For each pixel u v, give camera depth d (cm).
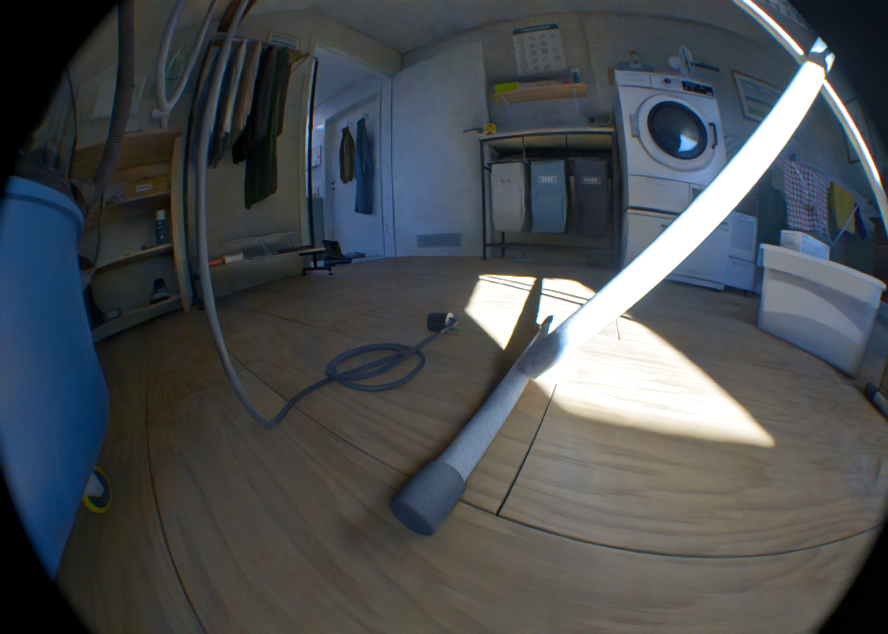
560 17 106.4
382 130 231.6
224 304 90.7
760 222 86.5
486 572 11.1
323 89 225.1
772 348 32.1
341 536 13.0
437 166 200.7
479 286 89.7
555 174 143.7
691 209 15.1
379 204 263.2
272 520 13.1
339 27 115.5
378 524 14.3
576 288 86.4
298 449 20.3
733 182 11.5
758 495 9.3
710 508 10.8
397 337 46.4
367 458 20.1
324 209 310.4
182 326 62.0
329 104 253.5
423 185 213.9
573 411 25.0
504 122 175.5
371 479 18.0
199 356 39.0
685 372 29.4
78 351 5.5
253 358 38.6
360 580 10.3
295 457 19.3
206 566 7.8
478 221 199.6
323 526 13.5
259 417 17.9
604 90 126.3
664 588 7.2
